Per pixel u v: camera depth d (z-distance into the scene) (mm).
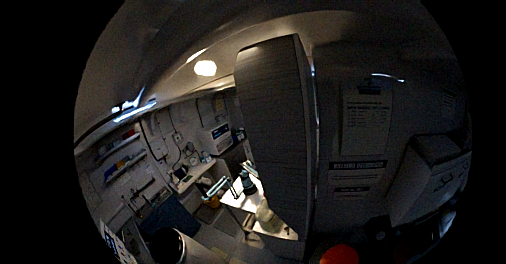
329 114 441
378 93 323
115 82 95
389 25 100
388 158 406
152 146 1152
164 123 1360
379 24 117
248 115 304
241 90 282
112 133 549
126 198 594
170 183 1346
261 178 388
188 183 1347
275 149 320
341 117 428
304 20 172
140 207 762
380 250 567
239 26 128
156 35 85
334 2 73
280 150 316
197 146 1965
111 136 533
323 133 480
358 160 469
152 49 110
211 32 122
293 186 357
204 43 147
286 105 262
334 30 210
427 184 163
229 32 139
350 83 355
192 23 102
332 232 780
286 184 363
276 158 332
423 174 196
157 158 1213
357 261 332
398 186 362
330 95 410
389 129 353
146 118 1068
